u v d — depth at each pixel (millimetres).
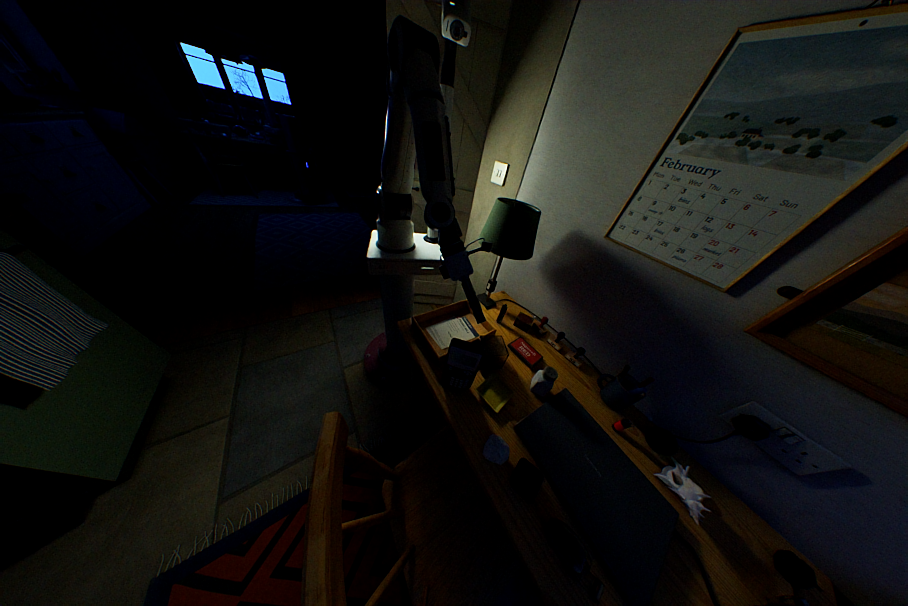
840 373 323
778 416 398
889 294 280
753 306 394
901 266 270
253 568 619
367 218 3227
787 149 321
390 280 868
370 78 3808
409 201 697
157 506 669
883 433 311
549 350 727
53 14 2034
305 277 1790
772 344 373
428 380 540
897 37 240
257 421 924
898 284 274
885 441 311
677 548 368
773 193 342
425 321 701
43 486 546
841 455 347
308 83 3354
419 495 551
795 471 388
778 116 320
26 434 481
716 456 492
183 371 1010
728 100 355
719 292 428
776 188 339
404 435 1015
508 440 463
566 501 377
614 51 467
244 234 2132
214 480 749
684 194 432
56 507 611
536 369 646
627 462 455
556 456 436
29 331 491
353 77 3672
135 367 780
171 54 2509
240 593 580
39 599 503
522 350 679
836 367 326
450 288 1754
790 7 291
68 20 2092
